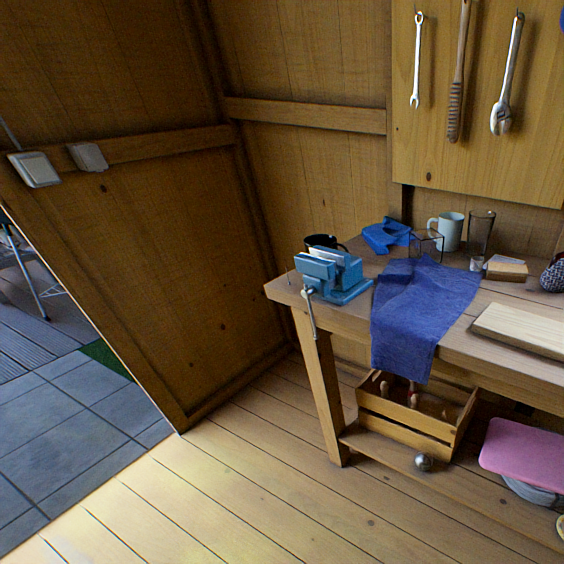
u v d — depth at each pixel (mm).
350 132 1127
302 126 1197
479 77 832
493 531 1310
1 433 1606
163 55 1077
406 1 811
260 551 1240
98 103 989
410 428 1354
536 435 1230
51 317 2325
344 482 1451
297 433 1638
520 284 904
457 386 1635
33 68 866
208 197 1356
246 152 1385
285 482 1445
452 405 1475
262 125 1273
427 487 1441
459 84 825
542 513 1134
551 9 706
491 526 1324
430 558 1234
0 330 2204
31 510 1337
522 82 799
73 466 1484
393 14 838
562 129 816
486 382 766
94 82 967
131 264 1212
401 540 1278
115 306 1216
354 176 1218
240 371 1840
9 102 852
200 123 1237
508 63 765
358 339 896
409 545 1266
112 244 1143
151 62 1057
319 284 744
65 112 941
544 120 822
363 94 1035
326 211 1374
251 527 1303
